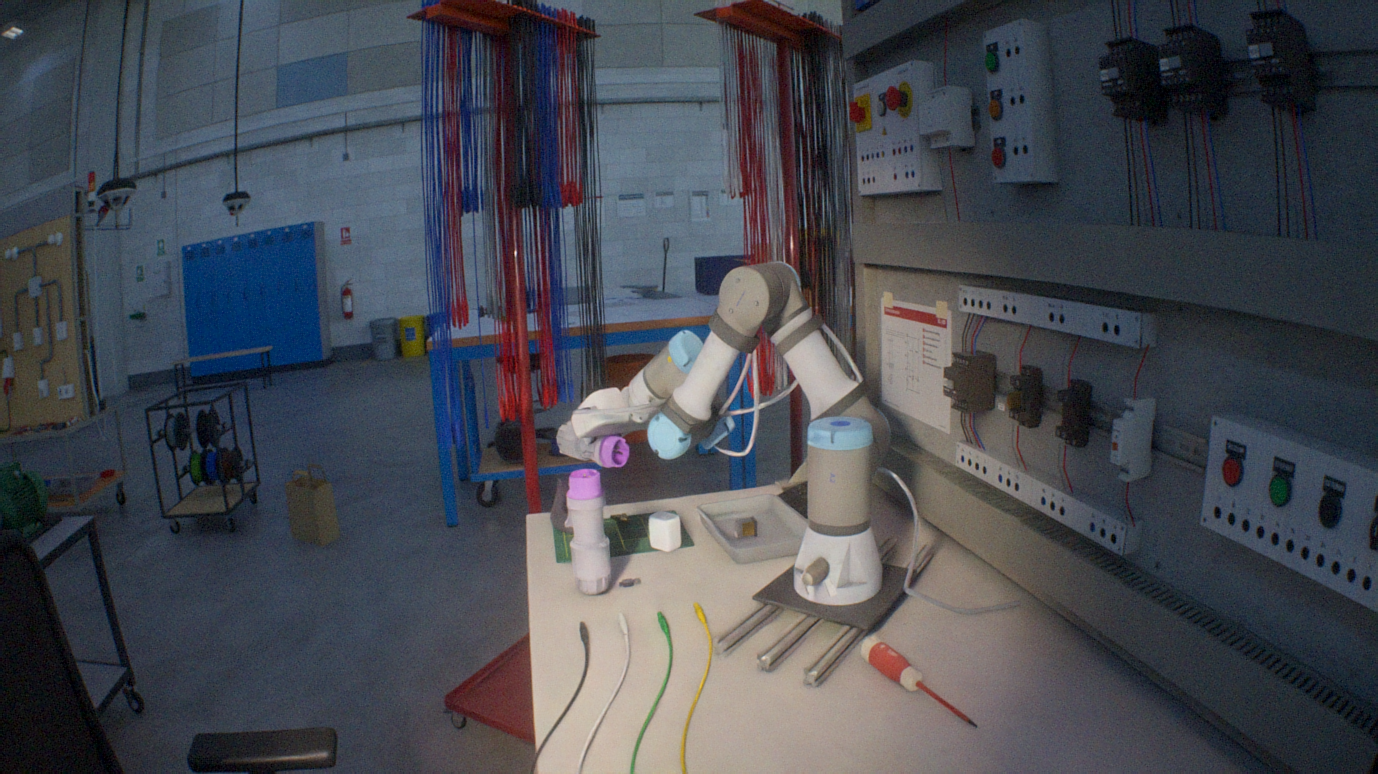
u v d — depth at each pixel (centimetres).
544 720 78.2
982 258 100.3
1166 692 67.2
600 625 99.9
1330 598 45.2
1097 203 80.5
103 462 491.0
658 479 425.8
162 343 924.3
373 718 201.2
